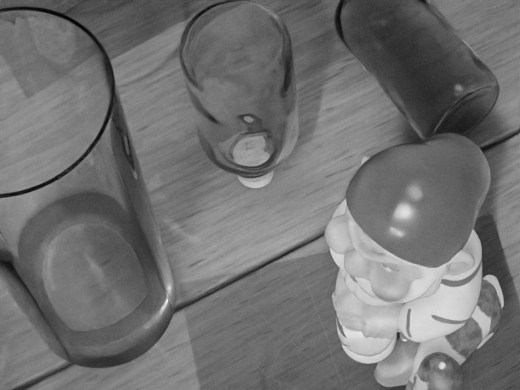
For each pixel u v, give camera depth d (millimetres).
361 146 535
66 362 503
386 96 545
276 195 528
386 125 539
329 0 570
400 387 486
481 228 514
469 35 556
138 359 499
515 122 535
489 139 532
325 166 532
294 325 501
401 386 486
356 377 489
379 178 385
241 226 522
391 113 541
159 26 571
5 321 511
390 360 476
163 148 542
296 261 513
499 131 533
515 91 542
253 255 516
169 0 577
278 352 496
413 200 379
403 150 391
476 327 449
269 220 523
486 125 535
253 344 499
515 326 493
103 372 498
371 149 534
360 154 533
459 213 384
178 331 503
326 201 525
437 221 380
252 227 522
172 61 562
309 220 521
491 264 506
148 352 500
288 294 507
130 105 553
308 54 558
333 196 525
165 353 500
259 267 517
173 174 536
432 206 380
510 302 498
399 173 383
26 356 503
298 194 527
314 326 500
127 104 553
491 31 556
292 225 521
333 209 523
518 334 492
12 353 504
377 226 383
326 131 540
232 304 507
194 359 498
